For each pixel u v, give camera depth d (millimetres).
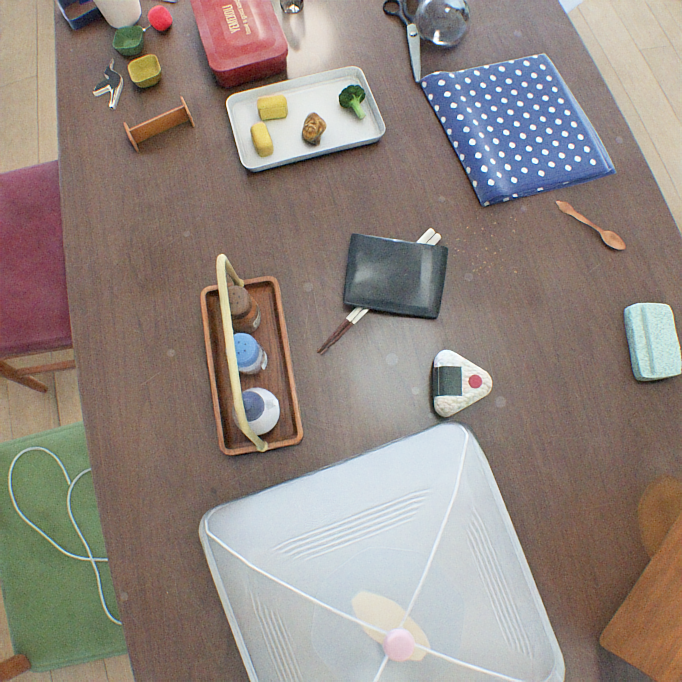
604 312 684
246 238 713
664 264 703
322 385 660
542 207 726
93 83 789
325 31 812
